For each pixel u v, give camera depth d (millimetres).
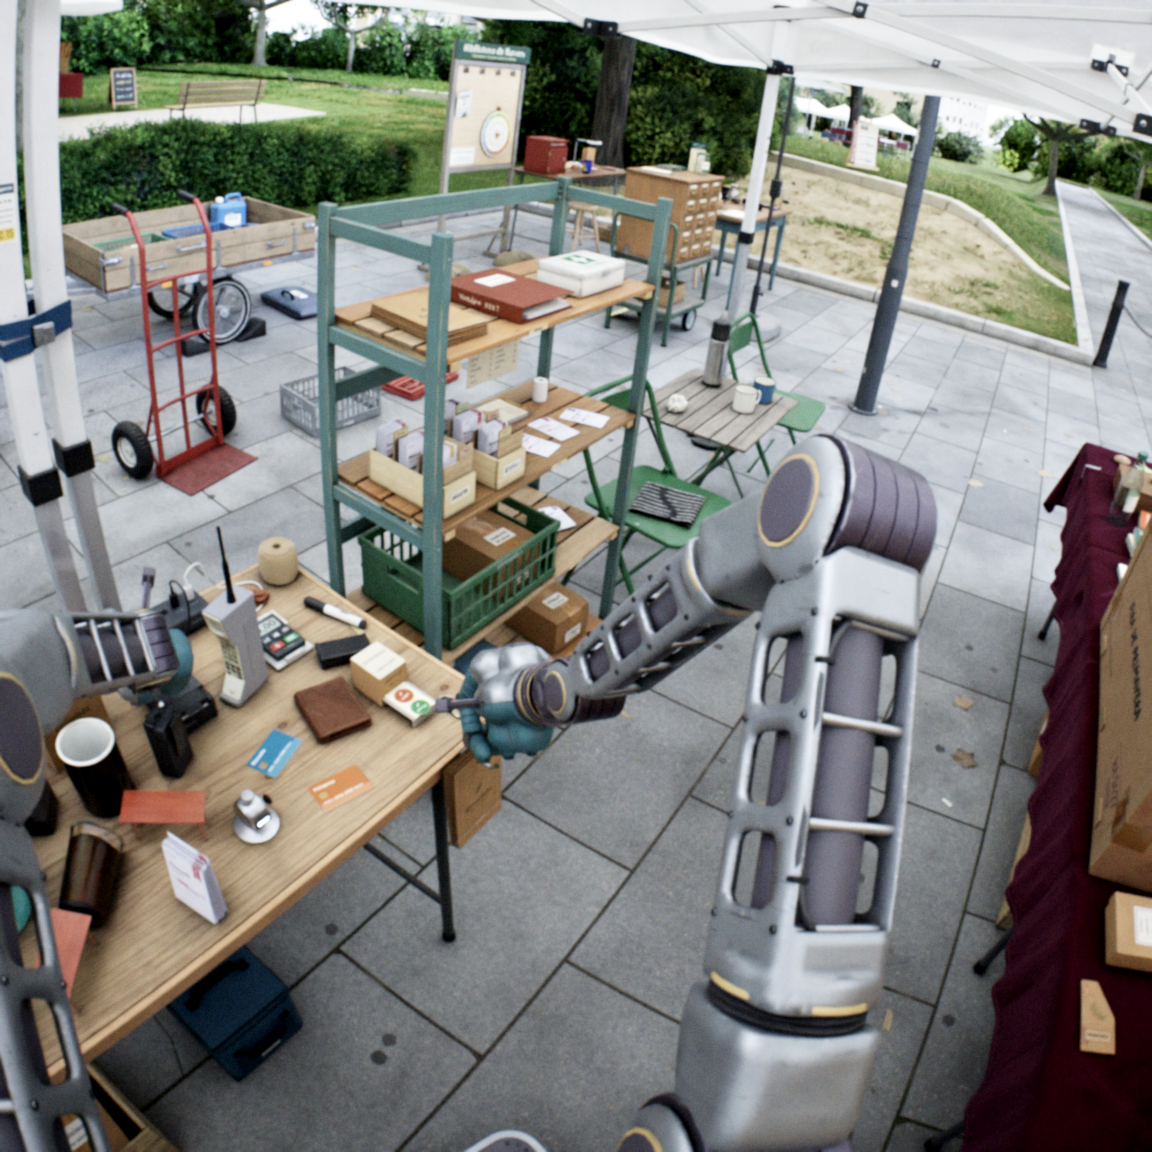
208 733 1000
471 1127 969
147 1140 677
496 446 1641
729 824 443
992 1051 818
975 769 2020
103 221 3842
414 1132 936
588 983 1322
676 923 1495
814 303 6800
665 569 690
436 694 1193
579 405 2073
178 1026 997
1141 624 1258
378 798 972
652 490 2476
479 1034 1167
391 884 1473
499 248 7073
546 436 1878
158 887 734
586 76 10219
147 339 2596
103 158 5171
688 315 5491
